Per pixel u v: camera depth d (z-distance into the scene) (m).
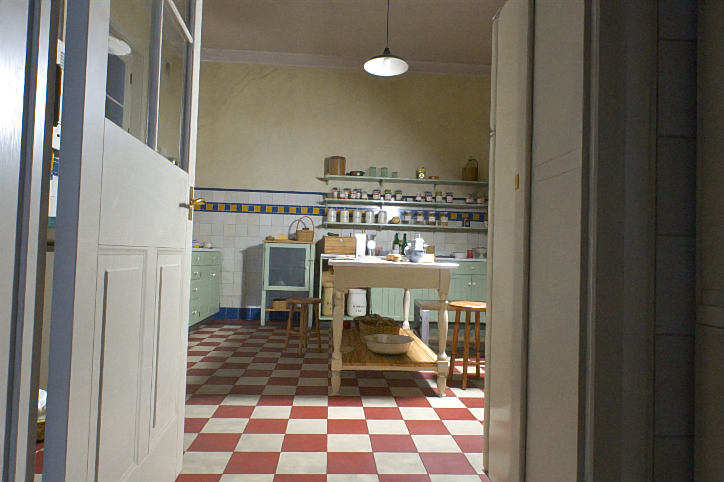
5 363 0.780
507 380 1.392
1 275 0.763
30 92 0.815
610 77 0.682
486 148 6.076
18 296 0.804
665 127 0.696
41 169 0.840
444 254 5.958
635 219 0.668
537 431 0.809
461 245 6.008
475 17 4.836
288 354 3.882
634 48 0.678
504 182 1.470
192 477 1.728
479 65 5.996
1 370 0.771
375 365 2.805
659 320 0.686
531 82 0.874
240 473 1.770
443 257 5.519
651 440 0.666
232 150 5.864
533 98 0.871
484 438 1.578
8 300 0.782
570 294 0.714
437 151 6.033
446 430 2.279
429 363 2.844
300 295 5.856
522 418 0.853
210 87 5.871
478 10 4.698
